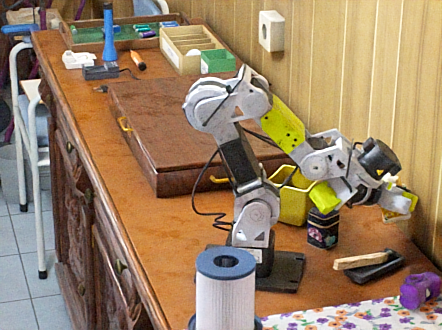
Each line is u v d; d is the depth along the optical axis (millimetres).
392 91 2052
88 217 2658
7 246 3815
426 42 1894
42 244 3563
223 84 1775
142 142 2248
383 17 2054
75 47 2951
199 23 3225
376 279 1880
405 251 1971
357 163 1773
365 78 2168
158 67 2868
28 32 3793
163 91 2517
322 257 1949
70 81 2766
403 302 1782
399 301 1792
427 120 1923
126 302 2289
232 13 3009
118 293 2338
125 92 2510
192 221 2072
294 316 1769
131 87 2540
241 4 2918
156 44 3014
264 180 1852
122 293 2322
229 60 2704
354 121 2248
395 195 1869
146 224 2059
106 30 2885
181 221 2072
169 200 2153
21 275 3634
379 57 2092
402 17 1975
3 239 3861
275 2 2647
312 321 1756
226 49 2773
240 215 1827
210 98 1742
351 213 2107
